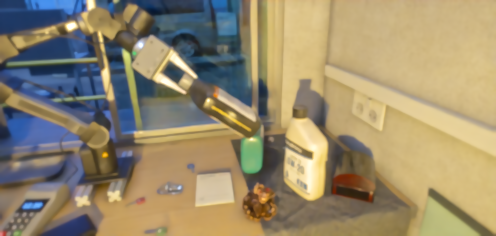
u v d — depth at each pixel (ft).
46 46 10.181
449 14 1.841
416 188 2.267
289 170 2.449
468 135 1.705
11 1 47.063
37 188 2.312
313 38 3.384
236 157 3.045
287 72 3.469
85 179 2.514
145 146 3.342
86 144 2.544
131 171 2.838
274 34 3.388
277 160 2.964
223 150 3.206
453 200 1.945
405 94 2.232
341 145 3.254
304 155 2.224
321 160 2.226
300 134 2.232
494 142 1.561
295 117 2.291
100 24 2.172
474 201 1.796
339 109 3.331
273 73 3.580
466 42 1.748
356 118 3.003
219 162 2.962
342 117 3.281
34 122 3.961
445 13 1.868
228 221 2.150
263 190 2.135
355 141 3.064
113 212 2.275
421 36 2.076
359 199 2.324
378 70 2.581
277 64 3.418
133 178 2.721
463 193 1.866
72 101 10.635
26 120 4.040
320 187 2.319
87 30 2.167
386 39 2.440
